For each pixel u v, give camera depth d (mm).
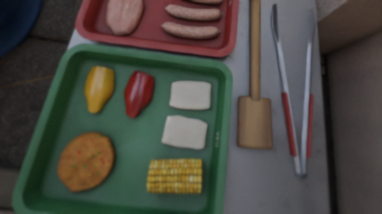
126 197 392
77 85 456
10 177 677
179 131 433
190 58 466
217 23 543
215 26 539
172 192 372
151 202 393
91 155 399
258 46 498
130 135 431
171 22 510
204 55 512
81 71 467
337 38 811
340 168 805
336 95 896
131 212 373
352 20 668
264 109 442
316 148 459
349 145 779
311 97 476
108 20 500
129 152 420
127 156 417
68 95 442
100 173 391
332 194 797
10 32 850
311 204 419
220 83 482
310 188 429
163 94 467
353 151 755
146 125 441
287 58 529
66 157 395
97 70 454
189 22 536
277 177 431
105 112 442
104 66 476
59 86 420
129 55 456
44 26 928
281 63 503
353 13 628
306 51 541
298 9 585
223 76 467
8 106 799
